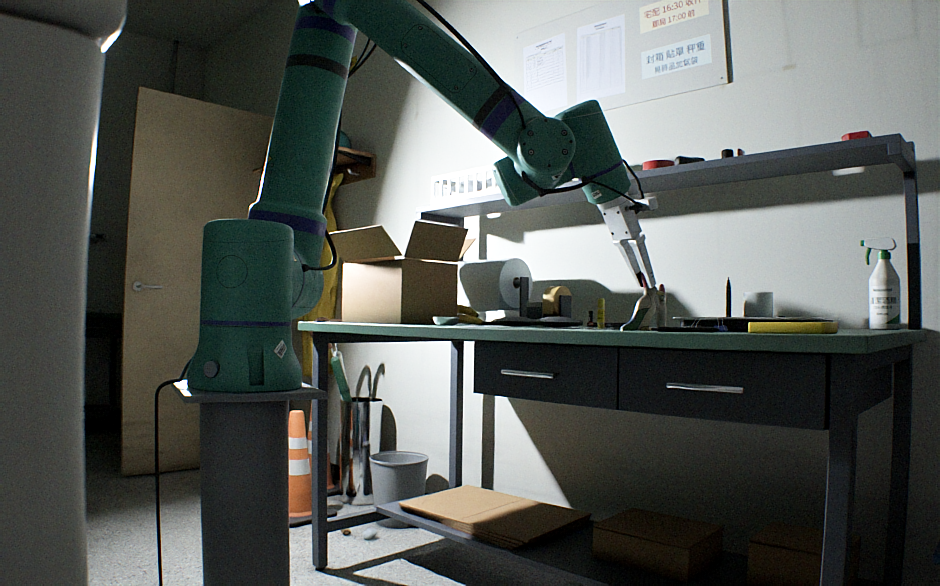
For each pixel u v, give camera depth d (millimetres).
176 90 4829
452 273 2119
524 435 2468
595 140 1243
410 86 3077
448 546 2370
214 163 3539
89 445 3787
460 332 1591
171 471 3305
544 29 2487
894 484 1445
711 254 1975
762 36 1874
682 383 1170
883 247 1486
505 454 2530
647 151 2154
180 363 3359
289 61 1261
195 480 3157
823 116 1740
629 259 1366
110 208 4460
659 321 1780
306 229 1233
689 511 1969
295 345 3701
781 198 1823
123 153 4532
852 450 987
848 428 990
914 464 1519
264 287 1047
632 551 1676
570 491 2300
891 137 1346
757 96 1884
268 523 1033
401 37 1118
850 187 1681
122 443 3108
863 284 1646
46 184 299
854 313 1660
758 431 1832
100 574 1888
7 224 285
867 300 1637
